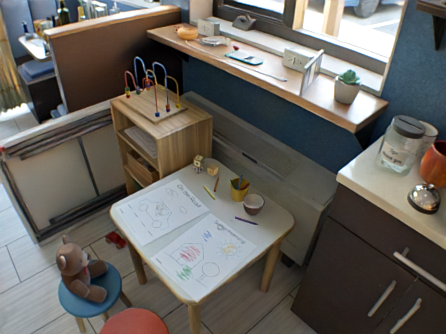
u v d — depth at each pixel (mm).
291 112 1359
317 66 1058
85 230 1689
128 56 1549
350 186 806
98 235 1669
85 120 1502
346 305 1009
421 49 854
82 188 1662
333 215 898
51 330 1242
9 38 2299
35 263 1498
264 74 1114
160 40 1451
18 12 2234
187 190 1248
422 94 909
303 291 1167
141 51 1585
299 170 1347
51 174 1510
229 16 1586
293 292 1456
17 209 1414
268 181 1358
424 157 771
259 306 1398
